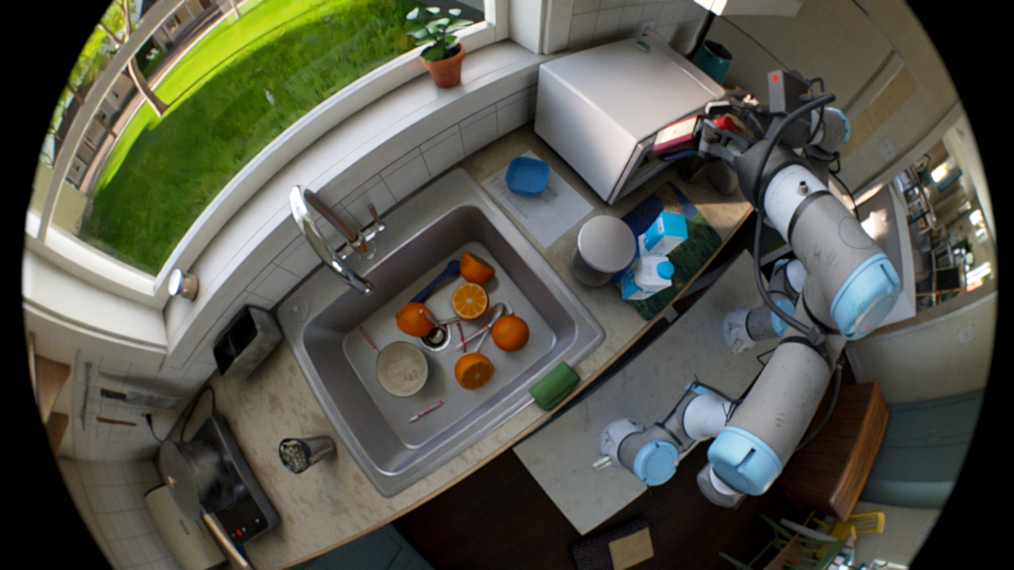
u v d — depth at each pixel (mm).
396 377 805
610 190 676
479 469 1388
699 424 442
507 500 1341
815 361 147
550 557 1237
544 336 851
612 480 637
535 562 1229
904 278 705
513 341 780
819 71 493
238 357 544
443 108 555
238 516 451
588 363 647
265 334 588
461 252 916
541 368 665
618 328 666
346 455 587
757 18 563
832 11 252
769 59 660
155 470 472
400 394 754
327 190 522
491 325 847
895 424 786
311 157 525
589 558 1192
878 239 1078
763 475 127
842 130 241
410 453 727
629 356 1222
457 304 807
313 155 527
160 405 395
